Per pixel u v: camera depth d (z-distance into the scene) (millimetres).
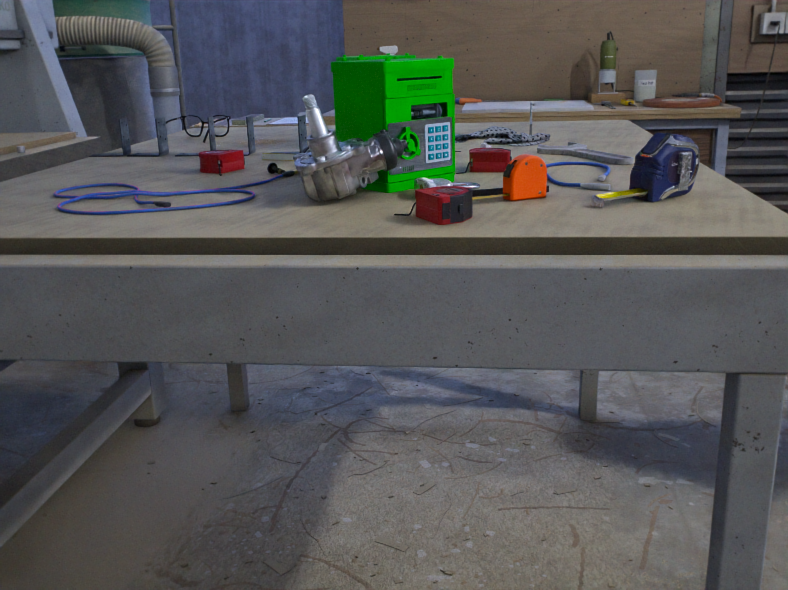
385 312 896
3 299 948
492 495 2071
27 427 2531
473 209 1070
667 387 2677
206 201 1186
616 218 990
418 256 913
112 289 927
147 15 3301
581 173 1331
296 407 2613
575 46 3538
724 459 922
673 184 1090
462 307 884
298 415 2556
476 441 2354
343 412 2567
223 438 2420
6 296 946
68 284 932
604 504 2015
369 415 2541
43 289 938
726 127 3040
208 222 1040
